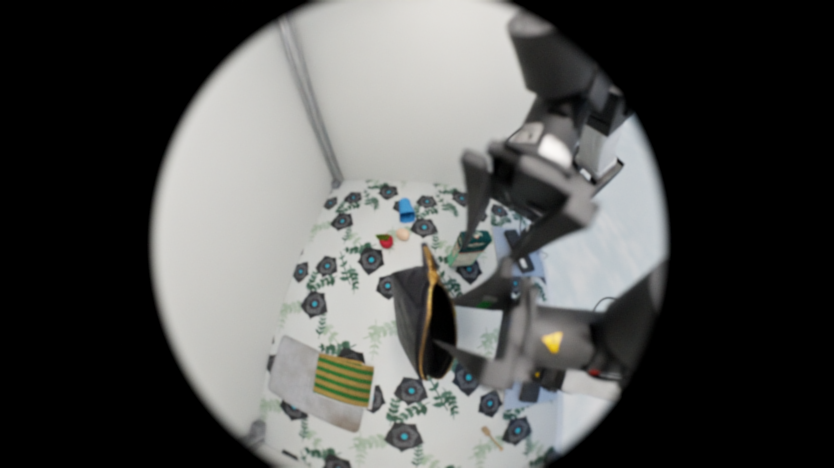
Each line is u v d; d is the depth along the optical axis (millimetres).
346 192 753
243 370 267
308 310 469
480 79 352
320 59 313
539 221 121
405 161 687
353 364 380
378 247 594
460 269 549
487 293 148
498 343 184
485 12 182
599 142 114
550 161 72
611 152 130
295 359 380
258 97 249
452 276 536
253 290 349
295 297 489
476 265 556
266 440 222
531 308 91
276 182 407
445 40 269
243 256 317
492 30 219
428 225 645
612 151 129
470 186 127
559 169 72
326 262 562
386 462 238
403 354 412
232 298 278
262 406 282
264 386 319
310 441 251
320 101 445
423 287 166
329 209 697
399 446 267
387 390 357
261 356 343
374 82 397
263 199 368
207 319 202
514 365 78
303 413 297
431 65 340
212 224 224
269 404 291
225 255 263
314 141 546
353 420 302
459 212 682
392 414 320
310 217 621
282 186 436
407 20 229
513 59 272
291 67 298
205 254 211
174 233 141
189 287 170
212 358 191
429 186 768
